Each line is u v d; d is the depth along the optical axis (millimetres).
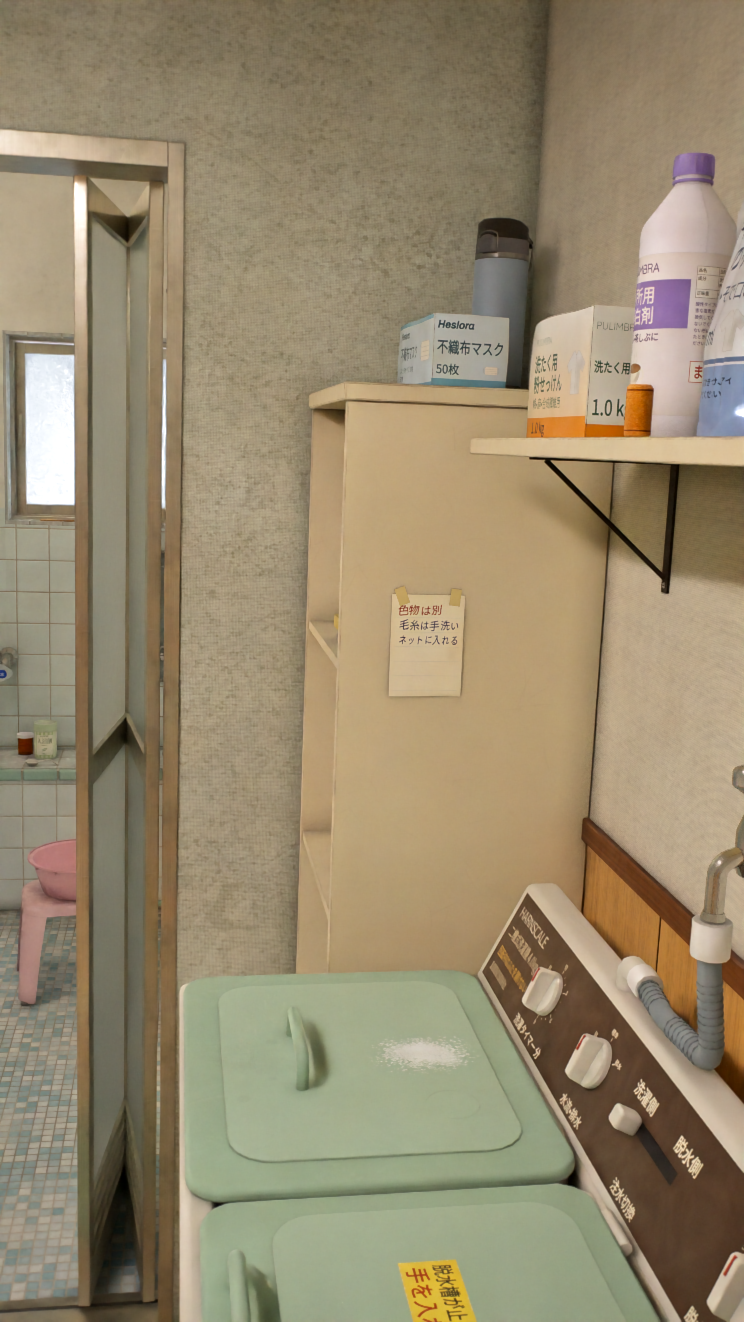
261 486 1940
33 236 3984
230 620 1970
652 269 1077
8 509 4131
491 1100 1236
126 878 2479
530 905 1524
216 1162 1116
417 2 1847
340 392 1532
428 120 1880
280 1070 1279
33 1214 2502
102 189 3990
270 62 1831
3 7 1763
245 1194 1077
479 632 1584
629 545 1386
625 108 1550
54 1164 2676
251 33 1820
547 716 1618
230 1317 914
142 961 2155
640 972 1215
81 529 1979
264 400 1917
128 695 2413
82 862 2077
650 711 1447
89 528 1986
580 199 1721
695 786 1320
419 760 1602
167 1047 2079
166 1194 2126
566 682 1614
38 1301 2244
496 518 1560
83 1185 2181
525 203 1924
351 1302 932
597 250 1648
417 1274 966
